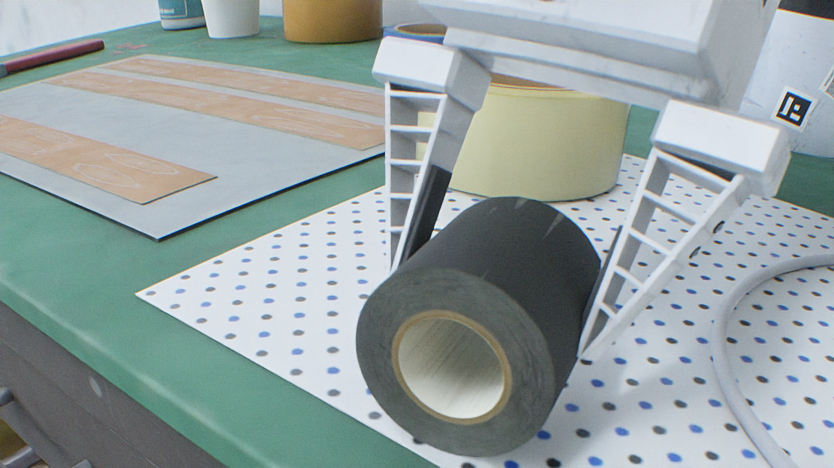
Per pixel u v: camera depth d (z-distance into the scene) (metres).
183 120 0.411
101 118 0.428
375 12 0.623
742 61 0.136
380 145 0.357
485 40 0.155
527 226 0.155
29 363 0.318
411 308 0.148
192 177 0.323
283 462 0.171
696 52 0.116
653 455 0.169
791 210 0.300
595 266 0.165
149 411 0.223
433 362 0.172
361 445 0.175
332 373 0.197
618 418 0.181
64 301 0.237
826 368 0.199
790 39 0.353
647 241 0.142
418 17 0.689
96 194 0.314
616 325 0.151
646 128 0.401
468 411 0.162
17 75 0.598
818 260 0.250
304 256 0.255
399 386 0.164
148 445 0.242
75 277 0.251
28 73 0.600
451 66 0.160
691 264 0.251
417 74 0.166
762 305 0.228
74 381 0.266
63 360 0.263
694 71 0.126
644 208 0.146
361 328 0.159
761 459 0.168
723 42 0.121
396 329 0.154
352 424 0.182
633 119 0.416
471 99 0.171
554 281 0.147
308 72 0.520
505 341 0.142
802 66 0.355
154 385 0.197
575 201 0.298
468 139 0.284
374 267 0.247
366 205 0.293
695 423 0.179
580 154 0.281
